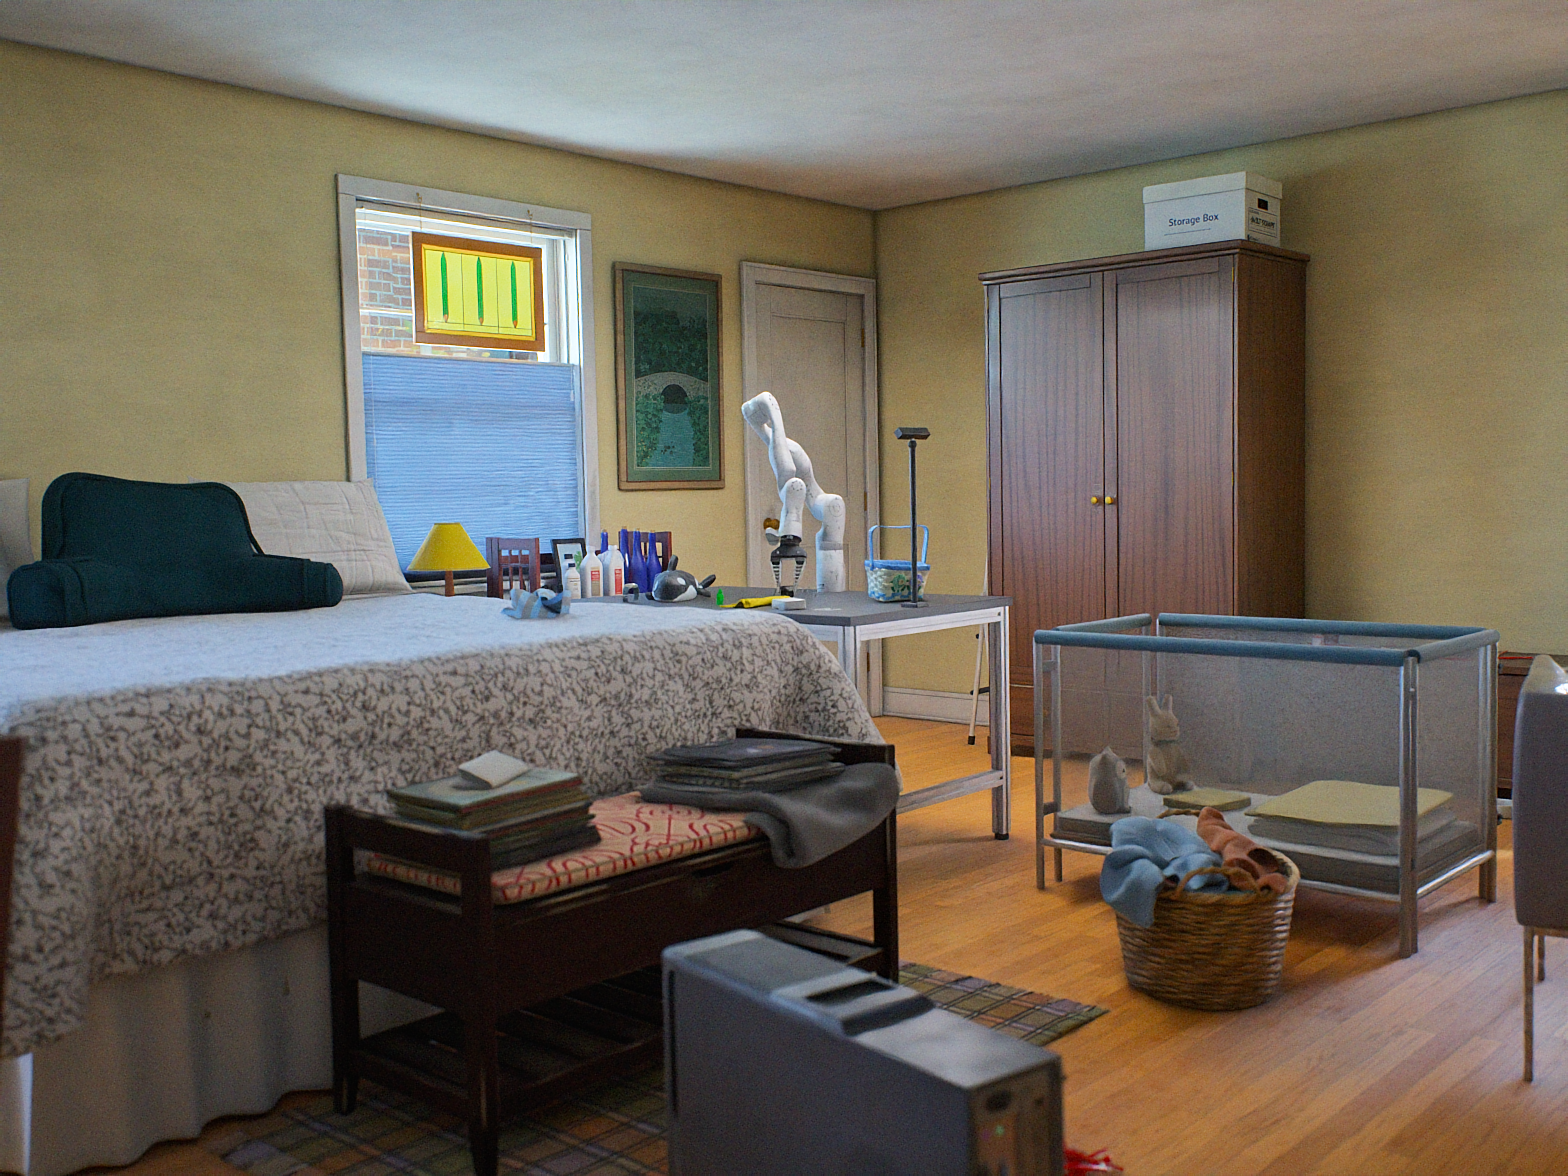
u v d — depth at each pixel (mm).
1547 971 3512
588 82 4982
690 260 6498
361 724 2929
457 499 5668
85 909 2453
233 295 4977
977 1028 1856
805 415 7087
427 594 4928
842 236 7237
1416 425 5784
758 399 5039
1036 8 4306
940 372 7209
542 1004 3013
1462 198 5630
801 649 3867
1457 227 5647
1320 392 6017
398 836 2642
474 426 5718
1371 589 5932
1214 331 5642
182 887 2683
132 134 4724
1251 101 5432
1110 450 5947
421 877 2702
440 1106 2606
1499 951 3661
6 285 4464
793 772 3203
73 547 4139
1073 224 6694
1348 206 5903
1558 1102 2790
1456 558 5718
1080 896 4193
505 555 5704
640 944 2777
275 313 5087
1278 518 5872
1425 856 3781
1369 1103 2792
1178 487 5774
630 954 2760
